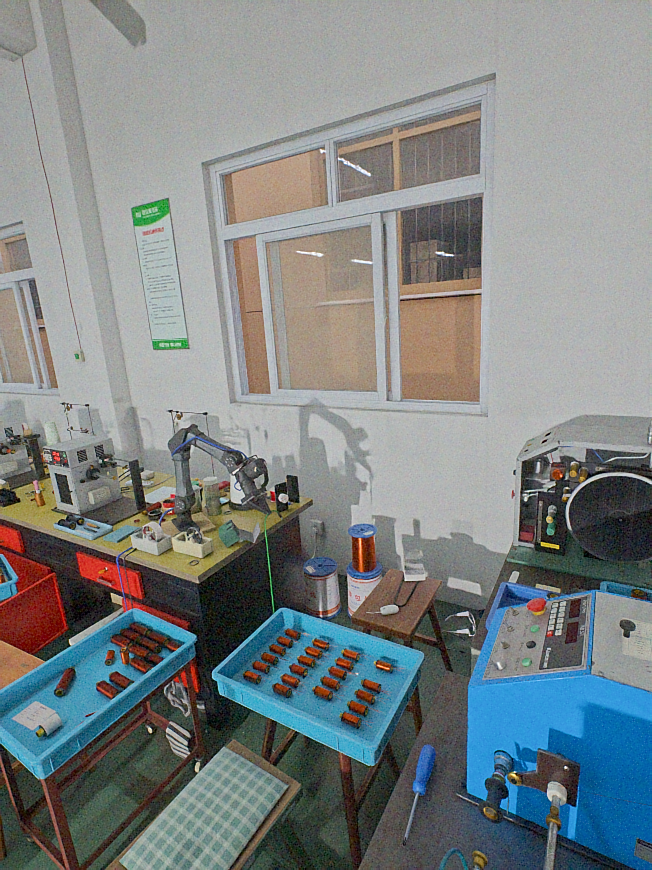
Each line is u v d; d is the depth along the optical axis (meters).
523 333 2.103
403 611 1.773
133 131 2.958
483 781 0.869
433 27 1.981
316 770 1.723
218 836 1.067
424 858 0.797
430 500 2.550
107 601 2.545
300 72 2.319
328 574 2.518
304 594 2.406
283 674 1.482
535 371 2.117
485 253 2.154
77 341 3.549
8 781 1.457
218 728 1.913
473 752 0.863
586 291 1.941
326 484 2.885
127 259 3.277
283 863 1.309
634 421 1.970
